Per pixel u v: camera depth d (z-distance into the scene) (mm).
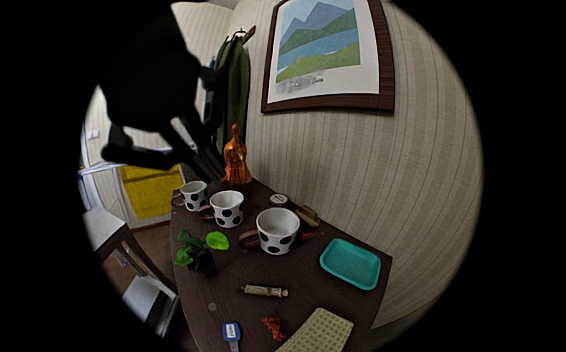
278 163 473
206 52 802
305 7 200
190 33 580
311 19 211
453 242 78
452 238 82
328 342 56
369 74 177
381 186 220
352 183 274
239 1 539
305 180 387
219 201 328
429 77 90
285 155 437
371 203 241
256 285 150
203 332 62
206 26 632
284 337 75
